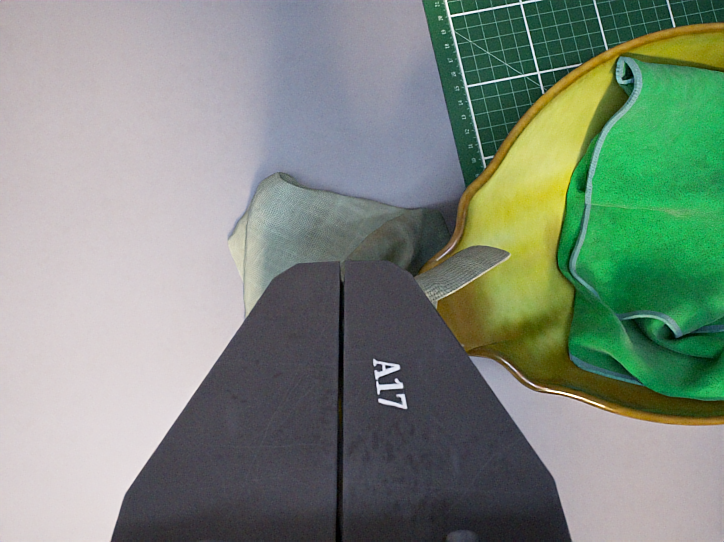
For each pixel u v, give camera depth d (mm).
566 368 318
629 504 379
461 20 404
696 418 293
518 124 305
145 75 395
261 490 96
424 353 118
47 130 389
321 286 133
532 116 306
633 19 409
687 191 340
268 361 117
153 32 398
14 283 378
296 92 398
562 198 368
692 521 380
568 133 344
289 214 374
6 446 368
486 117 398
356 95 399
